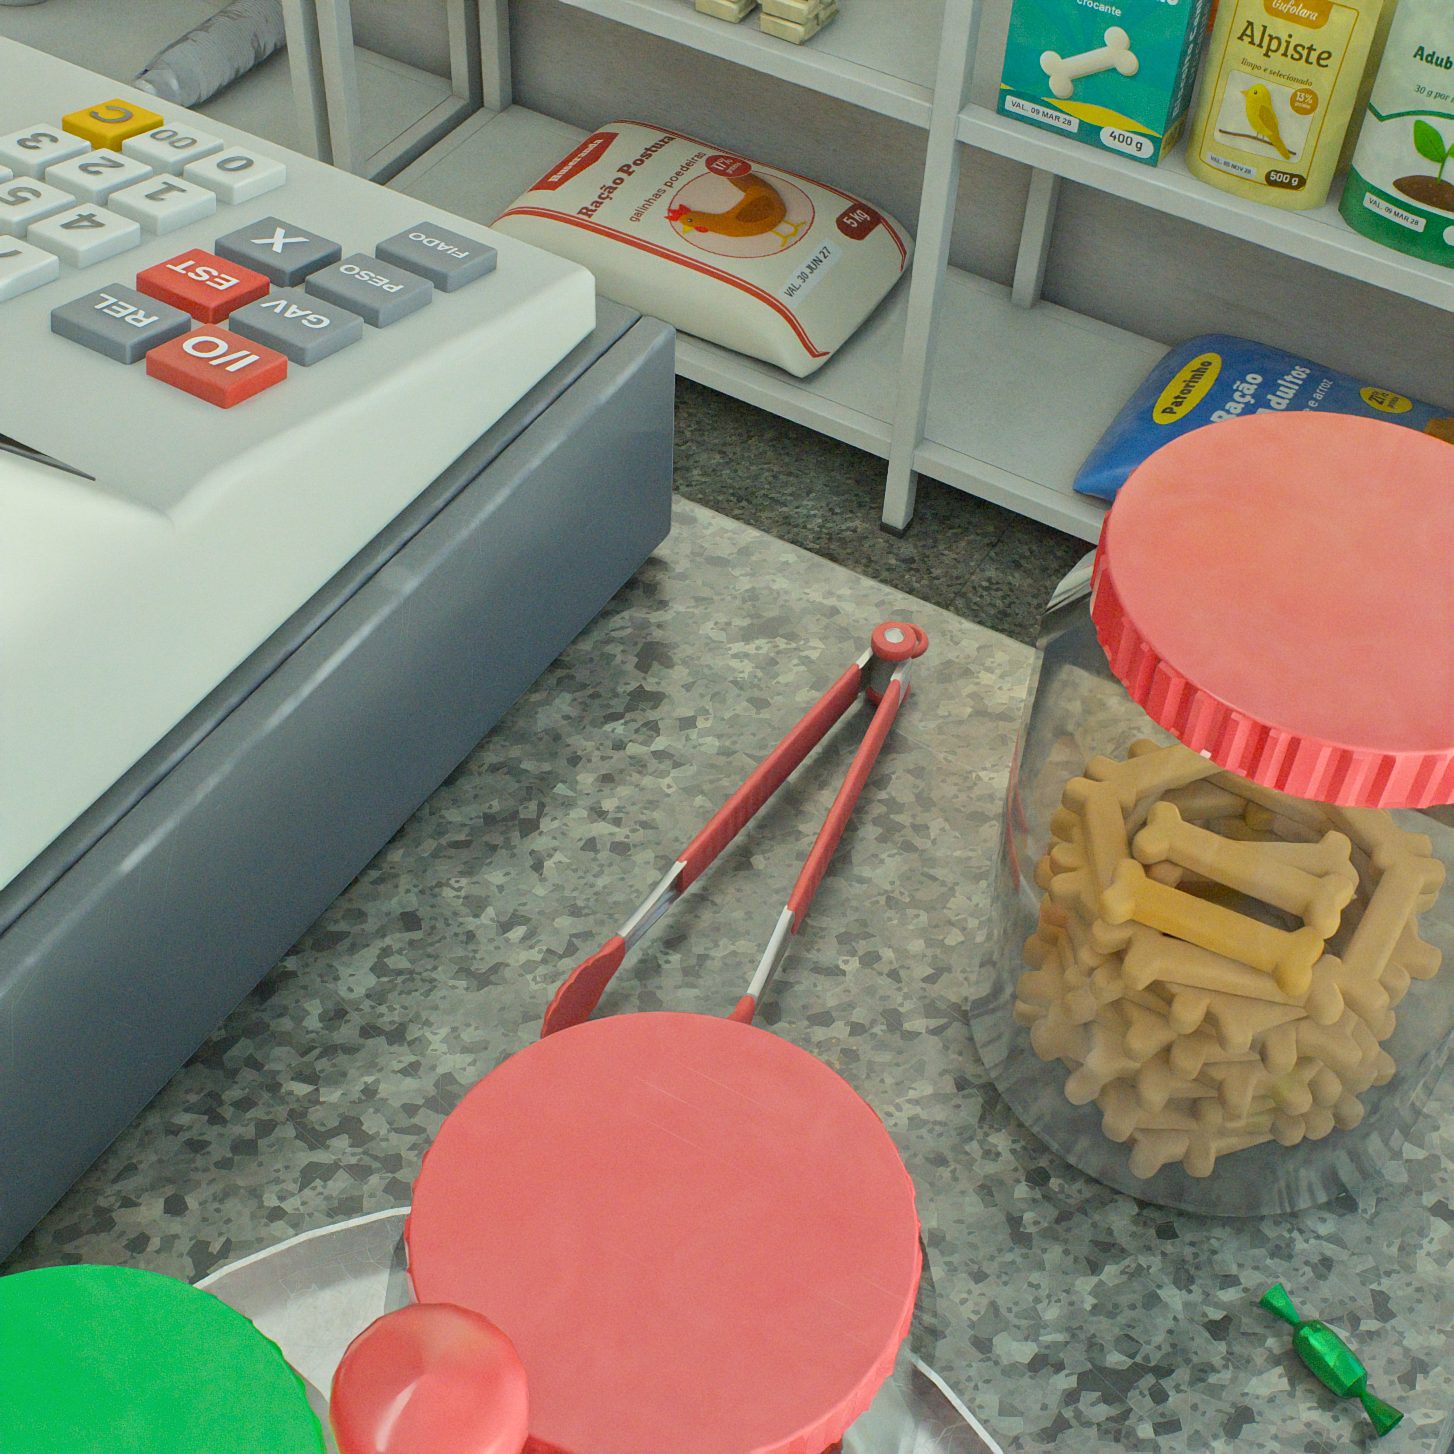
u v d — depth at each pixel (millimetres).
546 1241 421
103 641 560
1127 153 1810
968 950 697
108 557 547
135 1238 619
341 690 640
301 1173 635
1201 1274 622
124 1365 401
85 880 574
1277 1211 637
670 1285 416
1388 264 1727
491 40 2454
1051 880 642
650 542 801
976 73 1898
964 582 2182
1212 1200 638
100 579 548
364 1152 640
